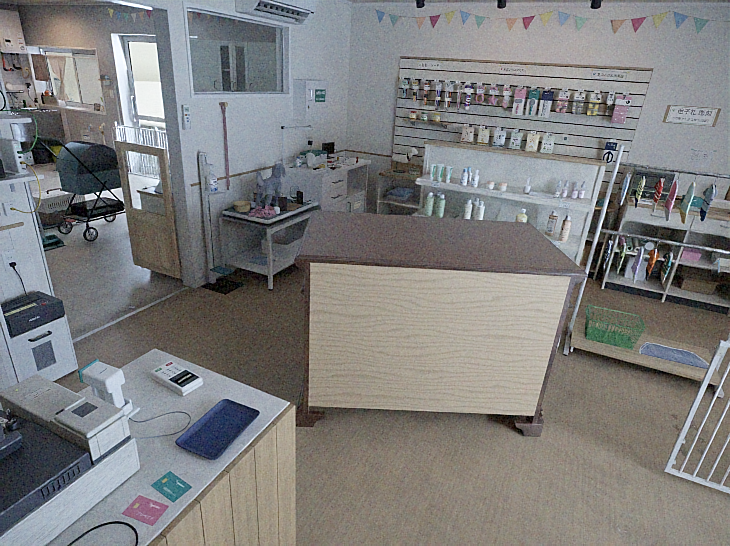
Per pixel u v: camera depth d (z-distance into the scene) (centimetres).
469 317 211.9
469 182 314.1
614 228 446.1
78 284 369.6
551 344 218.3
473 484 210.4
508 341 217.4
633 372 303.0
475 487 208.9
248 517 129.8
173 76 311.0
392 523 189.4
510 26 434.9
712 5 367.7
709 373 195.6
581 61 420.2
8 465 95.4
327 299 207.5
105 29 658.5
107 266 405.0
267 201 378.1
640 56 400.0
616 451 235.4
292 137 451.5
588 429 249.4
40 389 114.5
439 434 238.7
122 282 377.9
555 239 296.8
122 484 110.1
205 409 135.9
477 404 232.5
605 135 429.8
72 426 100.7
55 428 104.3
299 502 195.8
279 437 135.8
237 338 310.9
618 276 432.5
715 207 391.3
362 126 535.9
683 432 208.8
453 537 185.3
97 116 727.3
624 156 428.8
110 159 460.7
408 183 533.6
